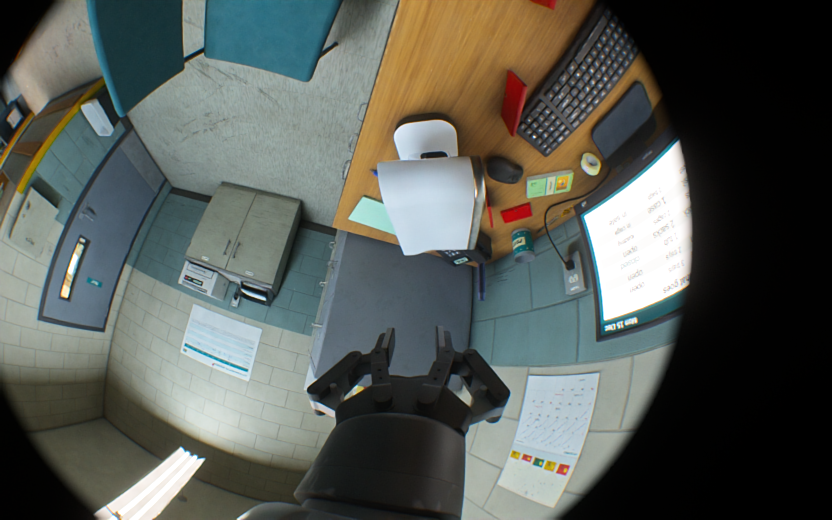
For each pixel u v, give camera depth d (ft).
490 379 0.309
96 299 4.496
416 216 1.062
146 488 1.327
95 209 4.178
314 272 7.527
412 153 1.425
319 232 8.146
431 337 2.669
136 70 0.968
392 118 1.332
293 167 5.704
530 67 0.620
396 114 1.294
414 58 0.905
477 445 1.501
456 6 0.539
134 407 4.312
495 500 0.631
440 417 0.272
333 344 2.521
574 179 1.044
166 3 0.700
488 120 1.071
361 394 0.387
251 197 6.819
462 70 0.860
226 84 3.551
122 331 5.447
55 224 2.664
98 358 4.243
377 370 0.435
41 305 2.056
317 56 1.685
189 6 1.830
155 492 1.385
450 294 2.955
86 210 3.794
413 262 3.091
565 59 0.410
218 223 6.322
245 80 3.452
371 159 1.737
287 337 6.547
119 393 4.345
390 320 2.718
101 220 4.526
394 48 0.885
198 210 7.882
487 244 2.136
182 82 3.456
